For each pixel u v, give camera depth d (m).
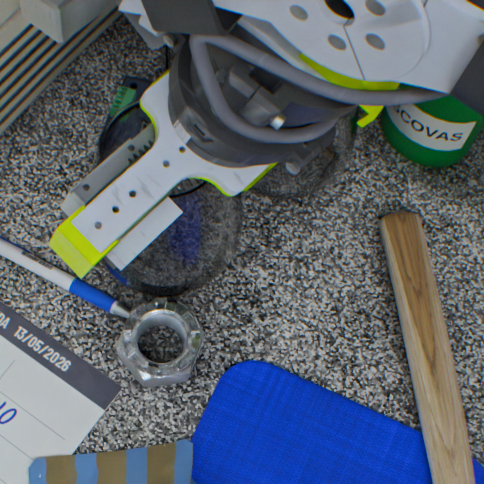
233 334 0.553
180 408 0.542
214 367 0.548
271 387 0.544
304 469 0.532
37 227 0.570
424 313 0.533
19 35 0.502
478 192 0.580
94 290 0.550
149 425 0.540
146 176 0.362
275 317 0.556
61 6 0.308
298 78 0.262
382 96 0.265
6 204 0.574
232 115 0.289
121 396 0.544
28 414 0.540
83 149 0.584
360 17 0.219
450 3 0.200
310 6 0.226
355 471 0.532
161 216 0.398
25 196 0.576
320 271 0.564
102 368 0.548
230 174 0.372
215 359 0.549
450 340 0.554
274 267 0.564
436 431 0.517
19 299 0.558
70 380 0.545
